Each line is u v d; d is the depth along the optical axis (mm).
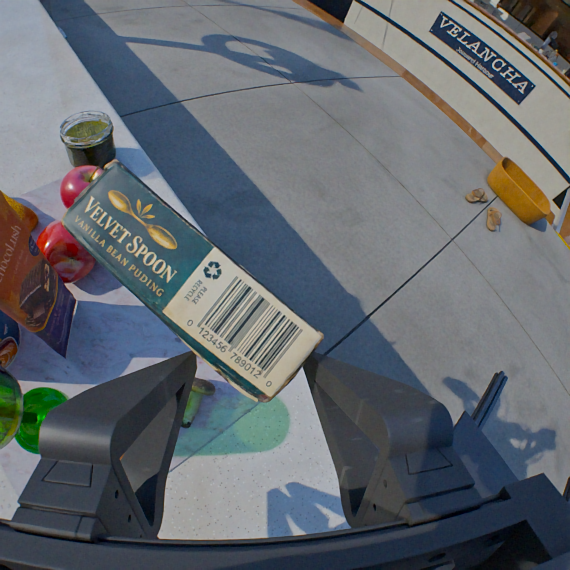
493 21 2581
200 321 109
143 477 86
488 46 2776
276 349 113
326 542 53
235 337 111
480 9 2580
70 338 327
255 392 112
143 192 107
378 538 52
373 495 76
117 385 85
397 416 73
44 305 251
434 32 3104
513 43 2572
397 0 3156
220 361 110
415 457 69
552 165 2965
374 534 55
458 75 3226
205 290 109
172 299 107
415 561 50
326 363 120
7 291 189
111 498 57
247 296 112
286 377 114
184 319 108
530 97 2768
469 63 3048
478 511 56
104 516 52
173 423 105
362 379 100
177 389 110
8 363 283
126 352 344
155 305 106
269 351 112
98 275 371
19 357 295
